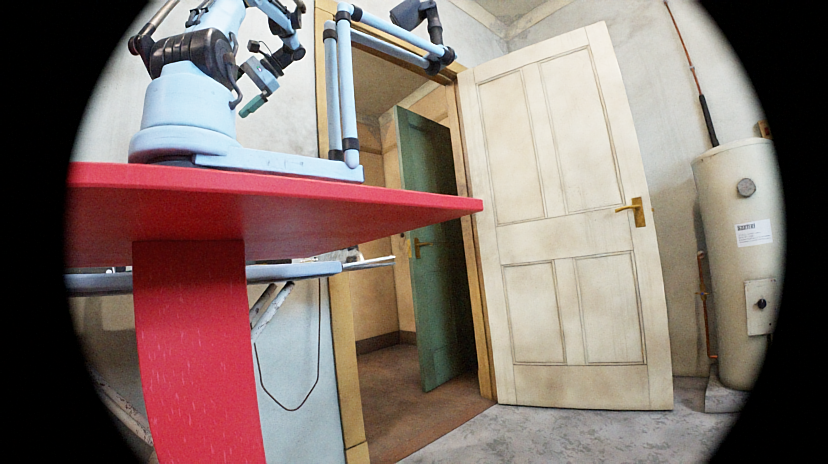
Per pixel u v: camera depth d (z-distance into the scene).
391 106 3.617
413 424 1.631
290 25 0.683
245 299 0.305
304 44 1.281
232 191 0.159
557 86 1.666
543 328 1.662
